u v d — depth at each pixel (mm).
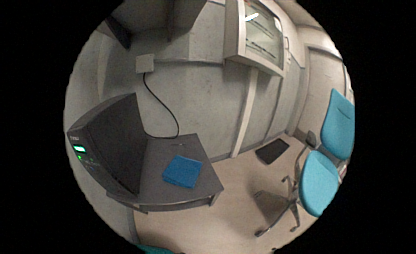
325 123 223
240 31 294
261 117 929
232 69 557
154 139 544
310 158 272
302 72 925
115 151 161
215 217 407
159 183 285
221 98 631
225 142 865
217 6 265
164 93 473
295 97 1210
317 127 842
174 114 554
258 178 731
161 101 463
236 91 651
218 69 525
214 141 799
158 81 428
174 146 514
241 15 236
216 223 356
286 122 1426
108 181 101
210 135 748
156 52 344
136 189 198
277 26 306
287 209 244
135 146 316
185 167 378
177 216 379
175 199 238
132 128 315
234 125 805
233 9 235
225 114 709
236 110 734
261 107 853
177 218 362
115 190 124
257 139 1119
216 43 434
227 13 294
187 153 476
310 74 802
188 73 474
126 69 306
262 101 820
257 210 416
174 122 578
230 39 372
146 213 297
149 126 517
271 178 700
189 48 402
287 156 961
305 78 900
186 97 536
